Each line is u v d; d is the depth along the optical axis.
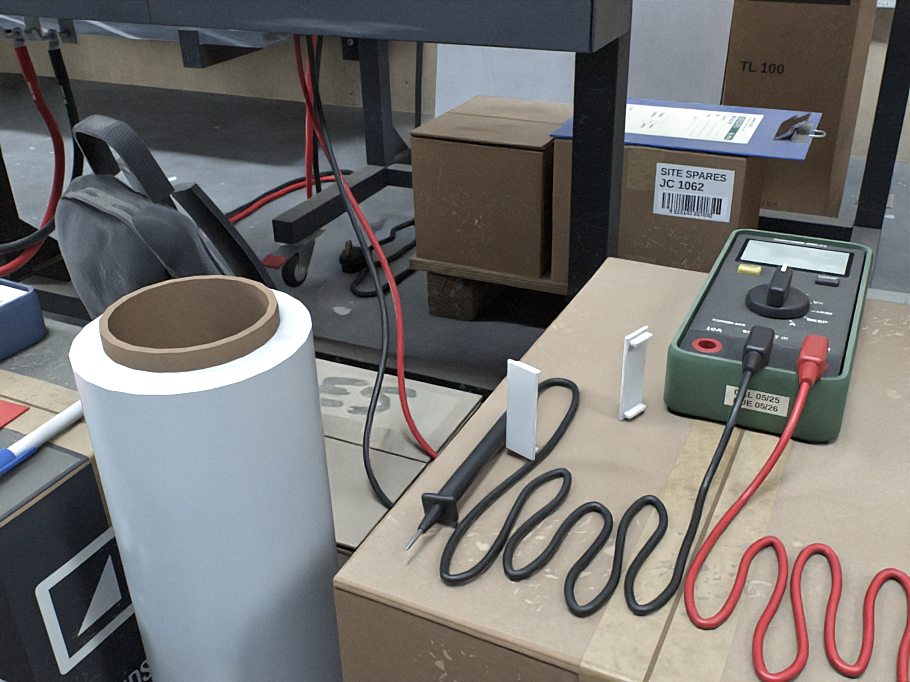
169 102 2.767
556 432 0.465
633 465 0.446
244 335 0.423
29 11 0.931
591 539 0.400
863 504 0.416
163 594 0.462
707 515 0.411
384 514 0.810
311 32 0.802
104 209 0.756
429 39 0.758
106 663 0.561
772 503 0.418
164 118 2.604
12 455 0.502
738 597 0.363
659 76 1.661
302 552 0.475
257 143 2.361
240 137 2.414
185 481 0.424
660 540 0.397
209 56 1.998
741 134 1.235
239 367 0.419
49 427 0.525
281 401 0.432
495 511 0.418
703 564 0.384
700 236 1.234
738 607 0.362
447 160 1.348
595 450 0.457
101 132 0.738
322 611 0.504
